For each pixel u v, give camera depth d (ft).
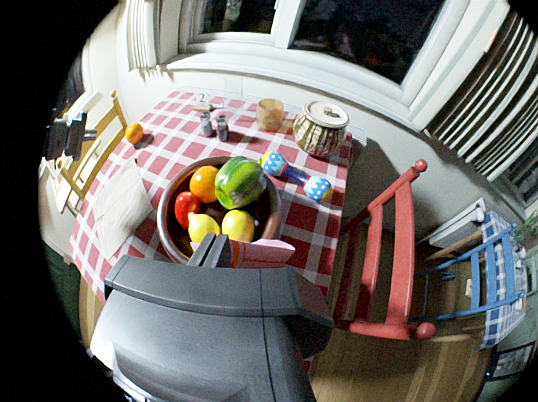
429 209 3.559
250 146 1.624
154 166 1.240
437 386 2.087
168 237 0.802
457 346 2.945
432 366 2.583
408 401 1.878
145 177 1.161
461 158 2.326
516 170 2.450
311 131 1.462
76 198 0.996
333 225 1.417
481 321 3.499
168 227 0.857
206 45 1.973
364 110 2.241
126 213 0.942
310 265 1.214
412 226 1.137
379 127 2.394
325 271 1.214
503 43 0.487
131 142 1.164
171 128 1.504
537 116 0.766
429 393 1.957
